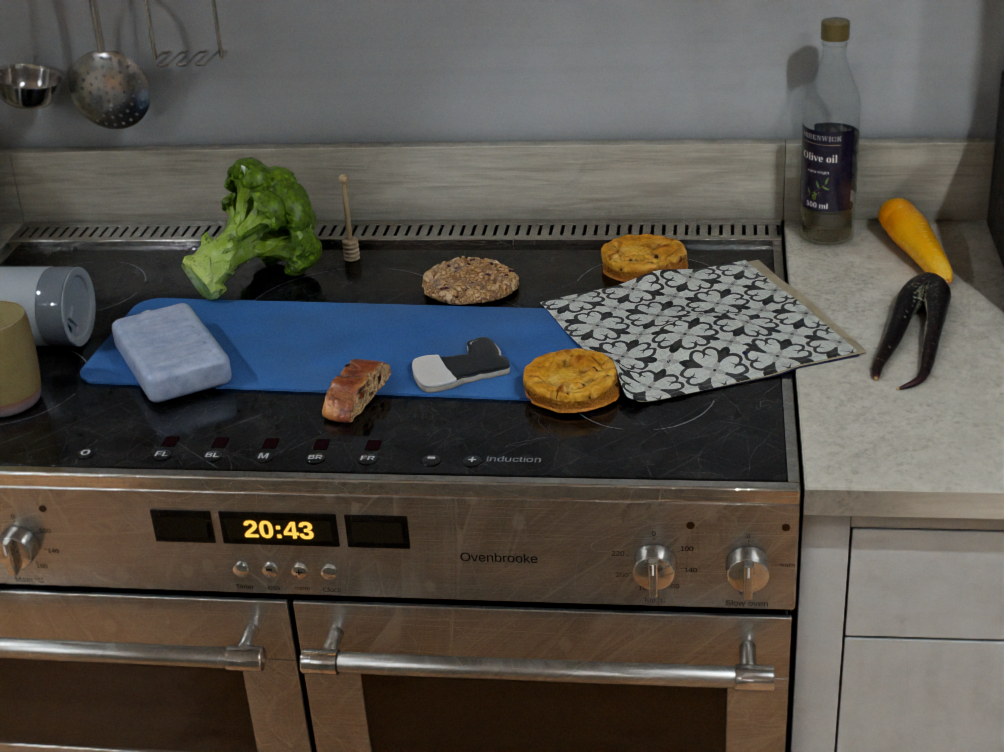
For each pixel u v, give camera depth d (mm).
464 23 1854
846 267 1776
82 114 1978
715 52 1832
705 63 1840
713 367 1581
